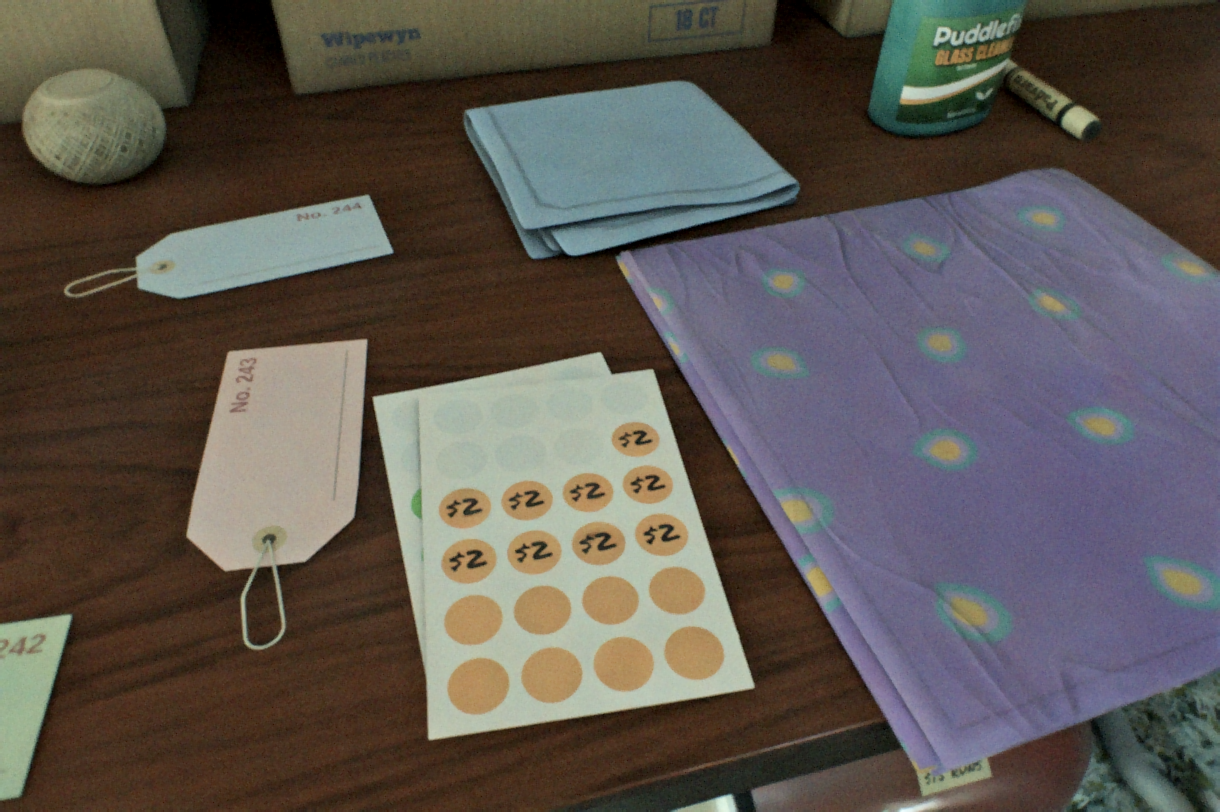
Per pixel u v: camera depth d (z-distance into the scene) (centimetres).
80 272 43.2
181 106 56.2
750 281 42.3
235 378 37.5
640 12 60.0
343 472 33.6
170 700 27.0
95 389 37.1
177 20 56.1
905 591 29.5
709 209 45.9
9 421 35.7
